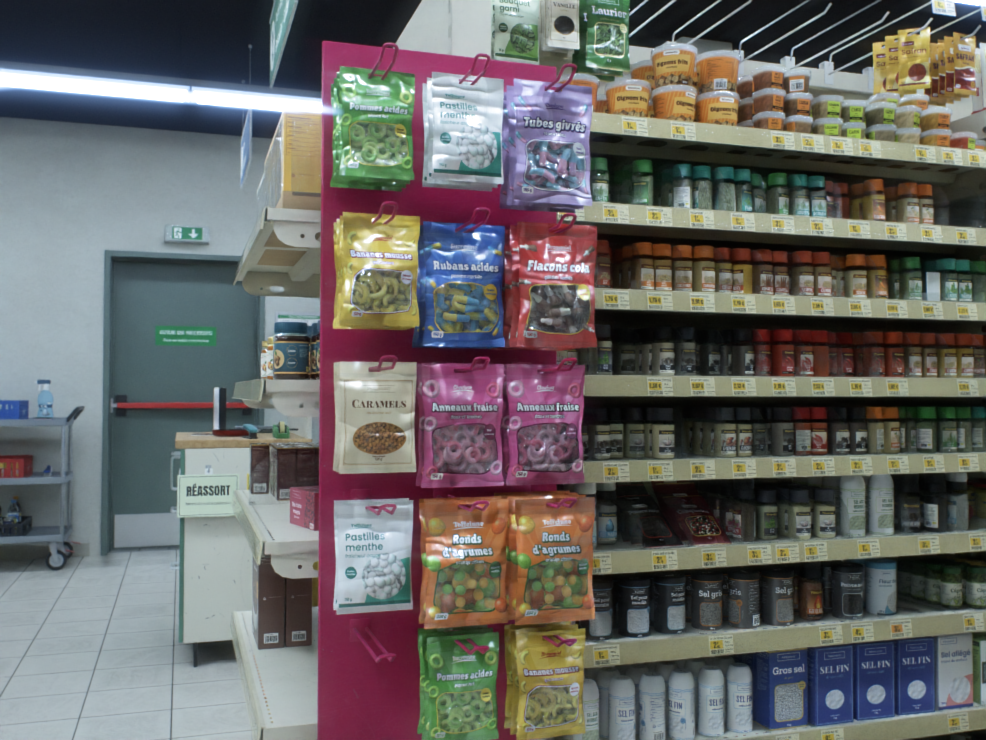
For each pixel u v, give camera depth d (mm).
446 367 1677
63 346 6534
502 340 1705
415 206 1806
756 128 2098
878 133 2243
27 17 4730
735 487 2124
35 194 6504
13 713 3347
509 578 1732
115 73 5522
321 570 1736
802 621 2162
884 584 2222
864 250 2462
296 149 1856
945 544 2222
